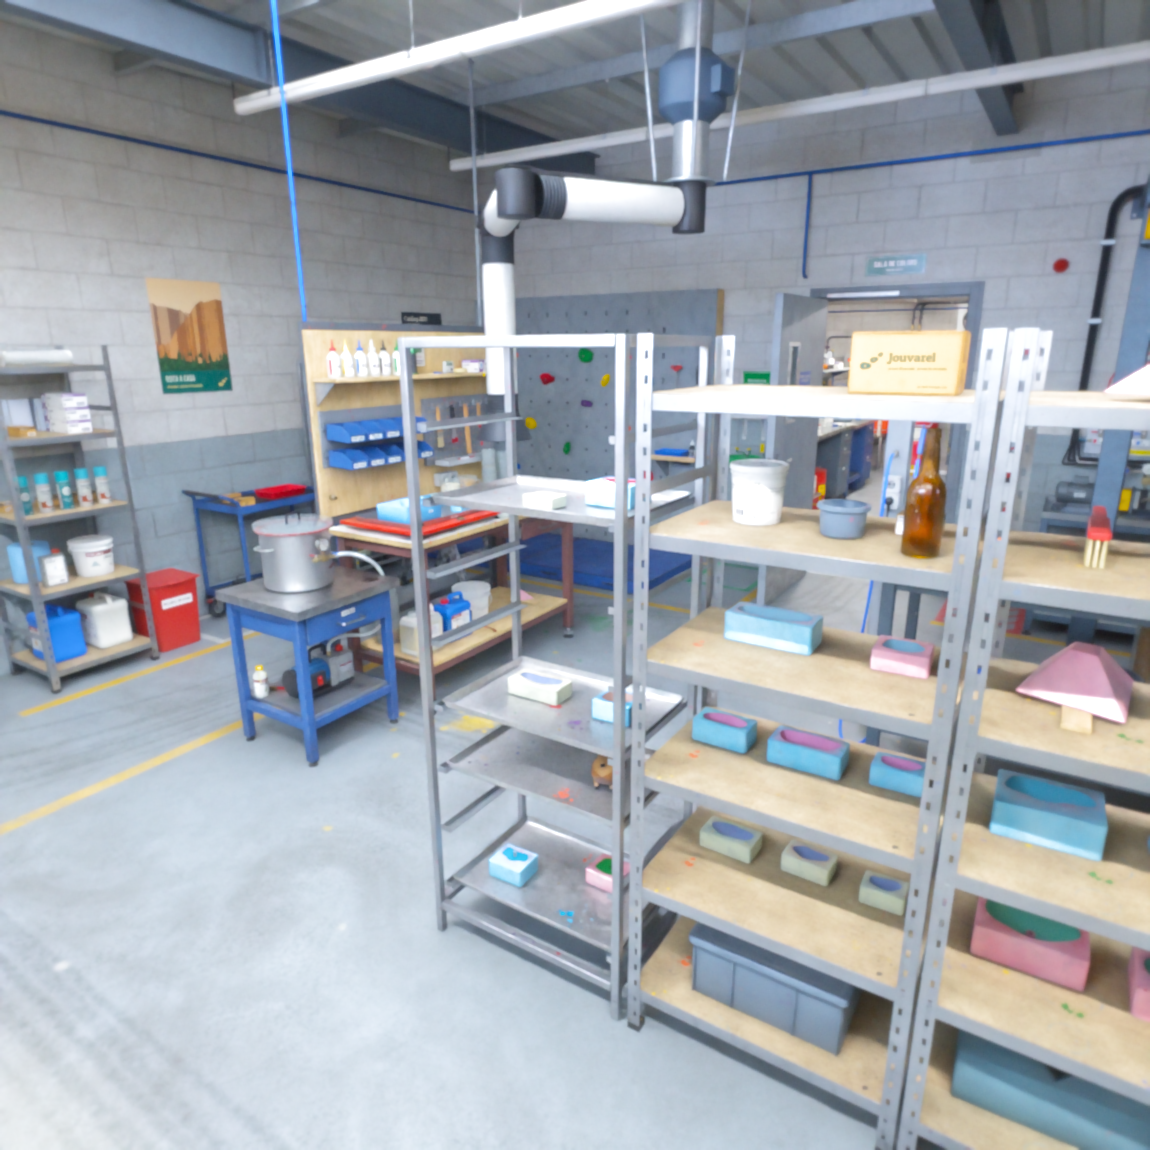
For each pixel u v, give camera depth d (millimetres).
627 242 6455
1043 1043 1527
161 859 2828
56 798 3217
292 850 2874
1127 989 1653
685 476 1912
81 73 4325
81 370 4072
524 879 2434
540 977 2288
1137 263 3288
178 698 4132
